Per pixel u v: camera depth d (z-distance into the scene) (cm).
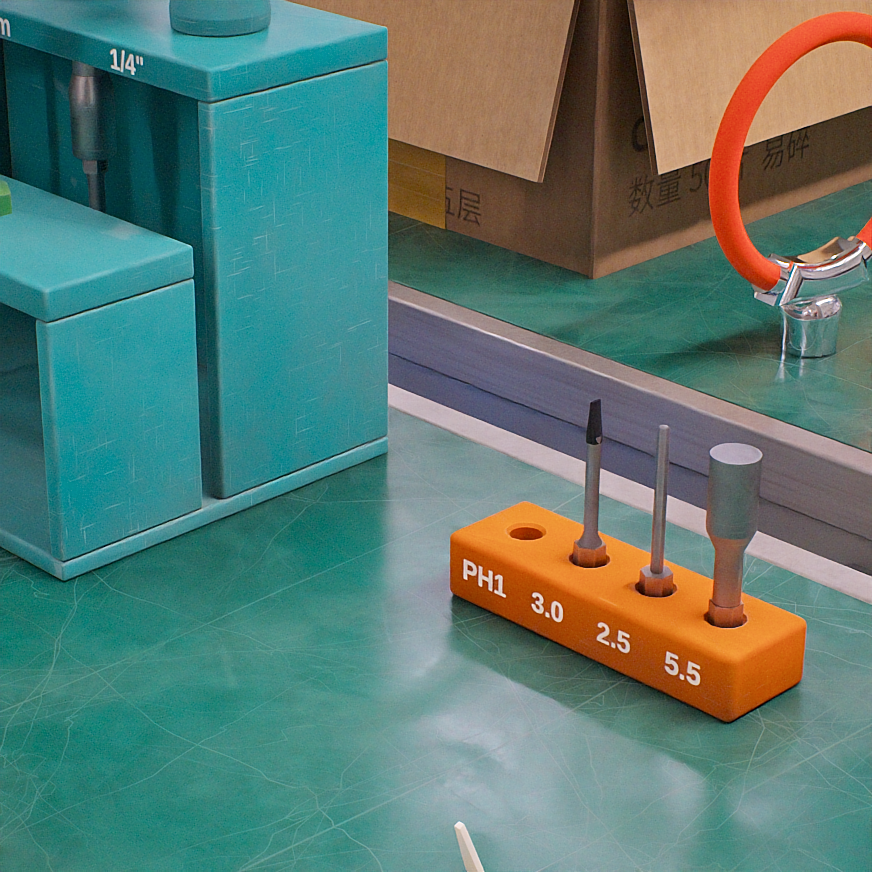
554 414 78.4
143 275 53.1
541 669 50.8
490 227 87.4
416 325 82.1
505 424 80.7
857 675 50.6
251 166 54.5
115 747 47.8
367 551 55.8
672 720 48.9
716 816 45.6
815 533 72.2
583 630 50.9
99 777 46.8
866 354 77.9
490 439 61.7
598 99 81.5
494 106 82.5
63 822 45.3
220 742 48.0
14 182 58.1
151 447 54.9
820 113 86.9
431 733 48.3
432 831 45.1
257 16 55.5
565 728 48.5
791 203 91.5
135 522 55.3
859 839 44.9
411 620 52.7
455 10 83.6
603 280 84.2
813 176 92.0
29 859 44.2
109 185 65.5
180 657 51.2
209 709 49.2
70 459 53.3
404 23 85.3
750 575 54.8
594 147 82.3
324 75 55.3
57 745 47.8
